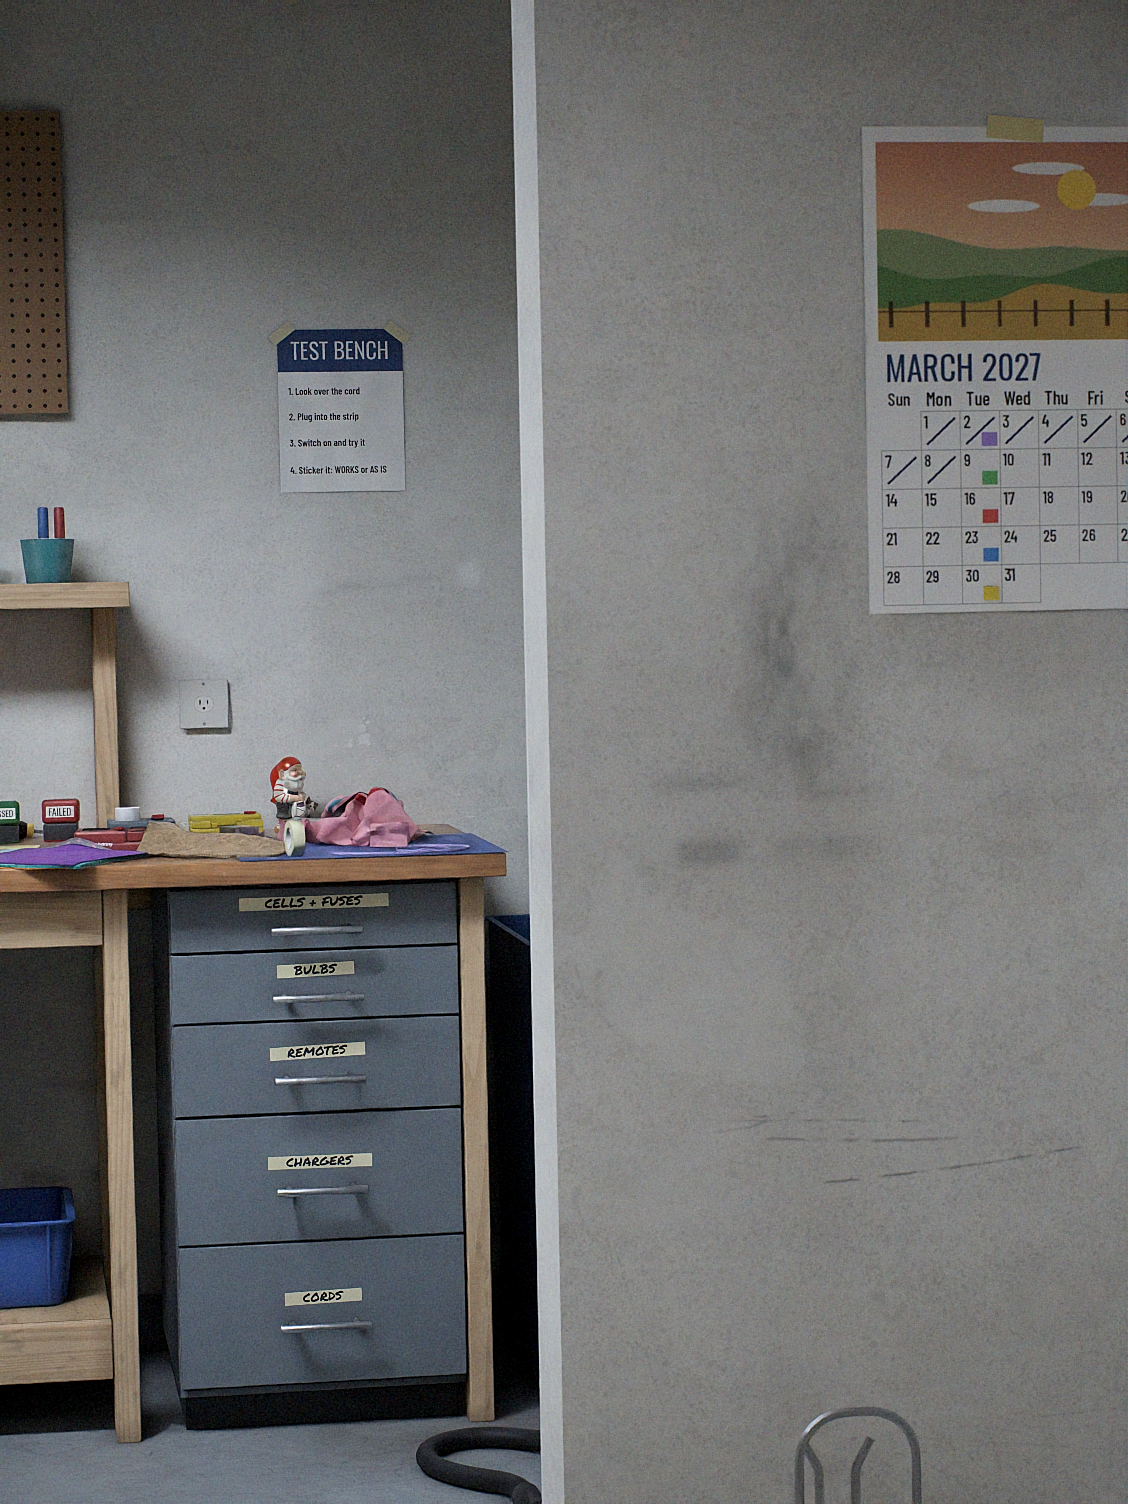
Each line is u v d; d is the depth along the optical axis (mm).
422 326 6058
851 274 3091
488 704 6107
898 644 3114
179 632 6014
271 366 6019
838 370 3093
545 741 3085
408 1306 5480
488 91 6058
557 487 3057
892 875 3122
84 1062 6021
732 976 3103
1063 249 3119
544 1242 3172
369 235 6036
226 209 5994
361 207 6031
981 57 3101
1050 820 3144
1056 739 3141
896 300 3097
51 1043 6011
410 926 5453
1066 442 3128
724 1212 3111
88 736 5997
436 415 6069
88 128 5950
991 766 3133
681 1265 3107
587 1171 3089
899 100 3091
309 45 6004
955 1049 3139
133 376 5981
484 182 6064
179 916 5393
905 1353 3145
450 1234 5492
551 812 3069
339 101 6017
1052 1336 3167
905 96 3092
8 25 5920
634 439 3066
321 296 6027
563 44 3040
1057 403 3125
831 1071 3122
